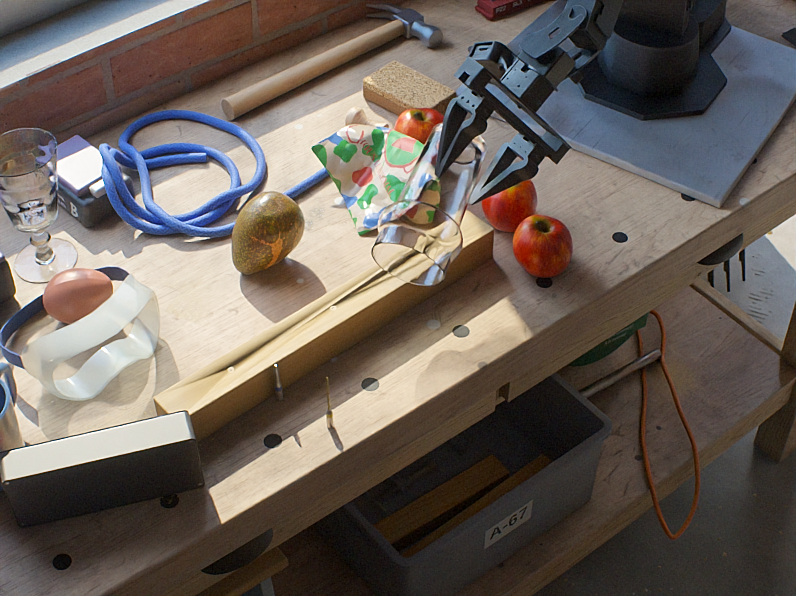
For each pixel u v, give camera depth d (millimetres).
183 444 1136
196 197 1494
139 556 1129
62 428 1239
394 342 1322
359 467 1250
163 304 1365
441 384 1279
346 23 1771
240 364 1241
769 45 1709
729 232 1489
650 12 1569
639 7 1571
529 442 2028
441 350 1313
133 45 1560
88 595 1098
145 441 1131
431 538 1855
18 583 1105
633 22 1590
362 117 1567
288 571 1859
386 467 1395
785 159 1542
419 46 1722
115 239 1442
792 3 1819
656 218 1460
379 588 1799
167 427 1142
